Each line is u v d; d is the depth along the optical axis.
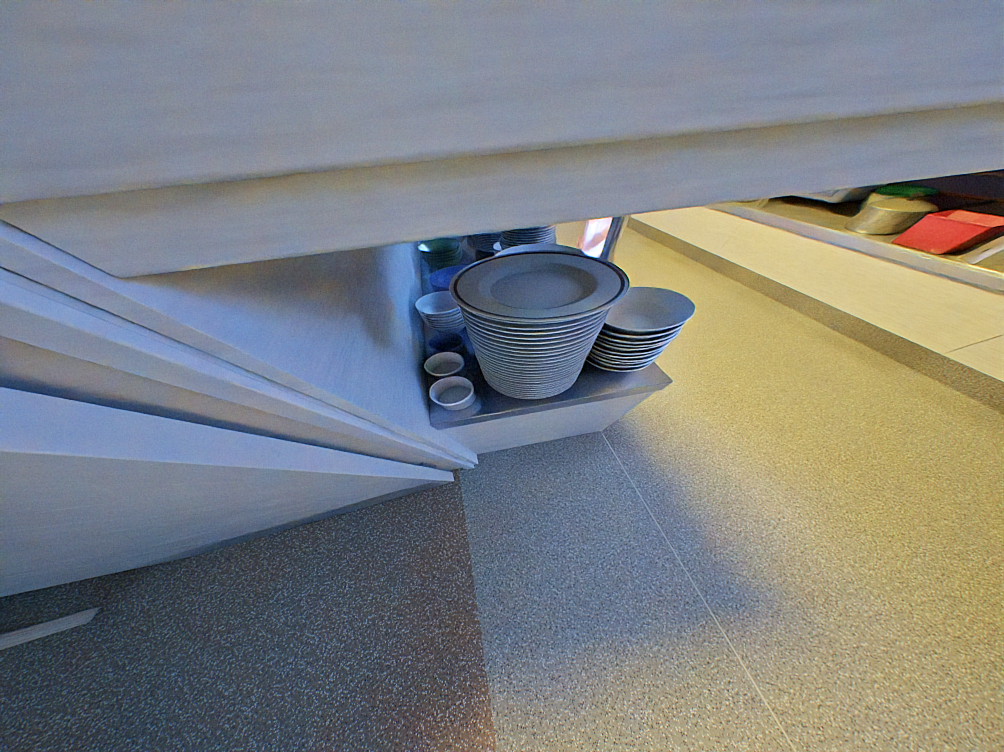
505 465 0.839
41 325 0.091
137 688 0.545
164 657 0.575
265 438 0.230
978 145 0.112
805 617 0.558
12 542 0.214
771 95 0.077
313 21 0.052
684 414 0.932
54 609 0.648
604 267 0.297
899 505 0.693
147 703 0.530
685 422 0.909
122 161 0.065
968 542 0.629
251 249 0.096
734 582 0.604
